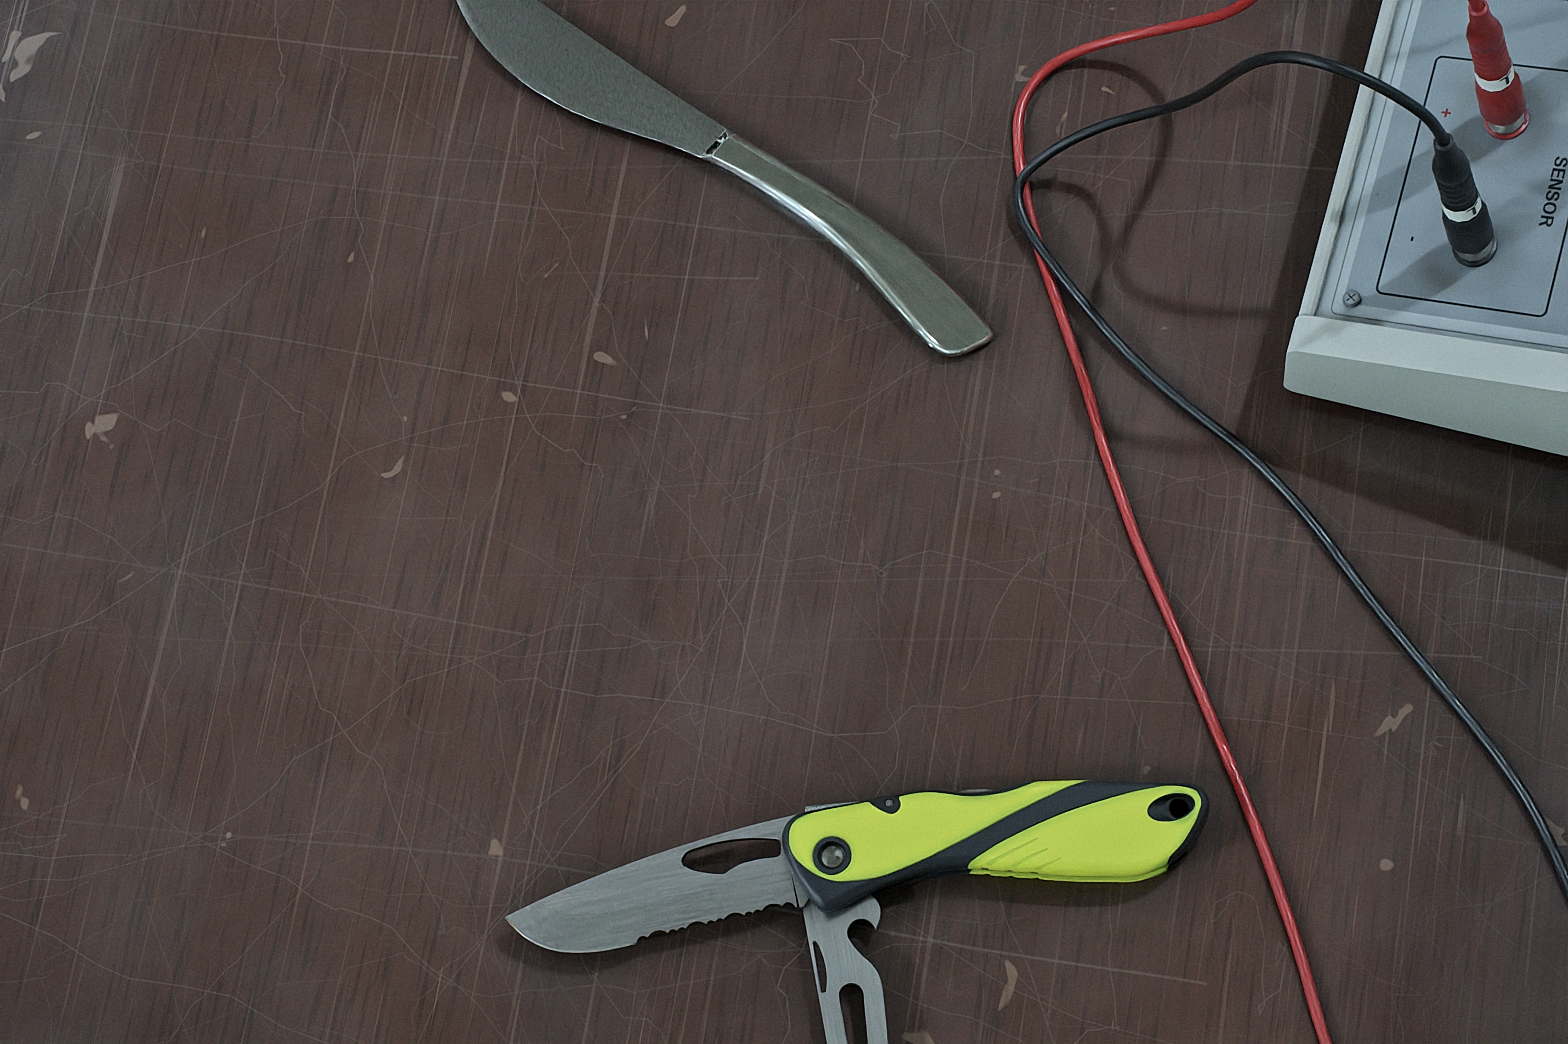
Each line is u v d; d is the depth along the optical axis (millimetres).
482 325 971
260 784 933
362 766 932
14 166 1006
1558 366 872
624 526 946
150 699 945
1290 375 917
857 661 925
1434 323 894
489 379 965
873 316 958
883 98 980
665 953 904
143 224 995
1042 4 984
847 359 955
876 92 981
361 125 997
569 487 952
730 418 953
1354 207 914
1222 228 954
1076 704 914
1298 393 935
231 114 1003
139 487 967
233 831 930
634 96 984
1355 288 905
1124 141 967
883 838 892
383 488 958
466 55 1001
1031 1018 887
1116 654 917
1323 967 883
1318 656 910
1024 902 898
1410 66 925
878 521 938
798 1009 895
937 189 968
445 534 951
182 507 964
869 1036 883
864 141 976
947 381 949
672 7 998
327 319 978
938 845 889
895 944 898
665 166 981
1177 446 934
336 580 951
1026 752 911
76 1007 919
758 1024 895
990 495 936
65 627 956
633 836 916
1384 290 902
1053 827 887
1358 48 968
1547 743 895
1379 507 922
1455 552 915
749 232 971
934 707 918
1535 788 892
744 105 984
